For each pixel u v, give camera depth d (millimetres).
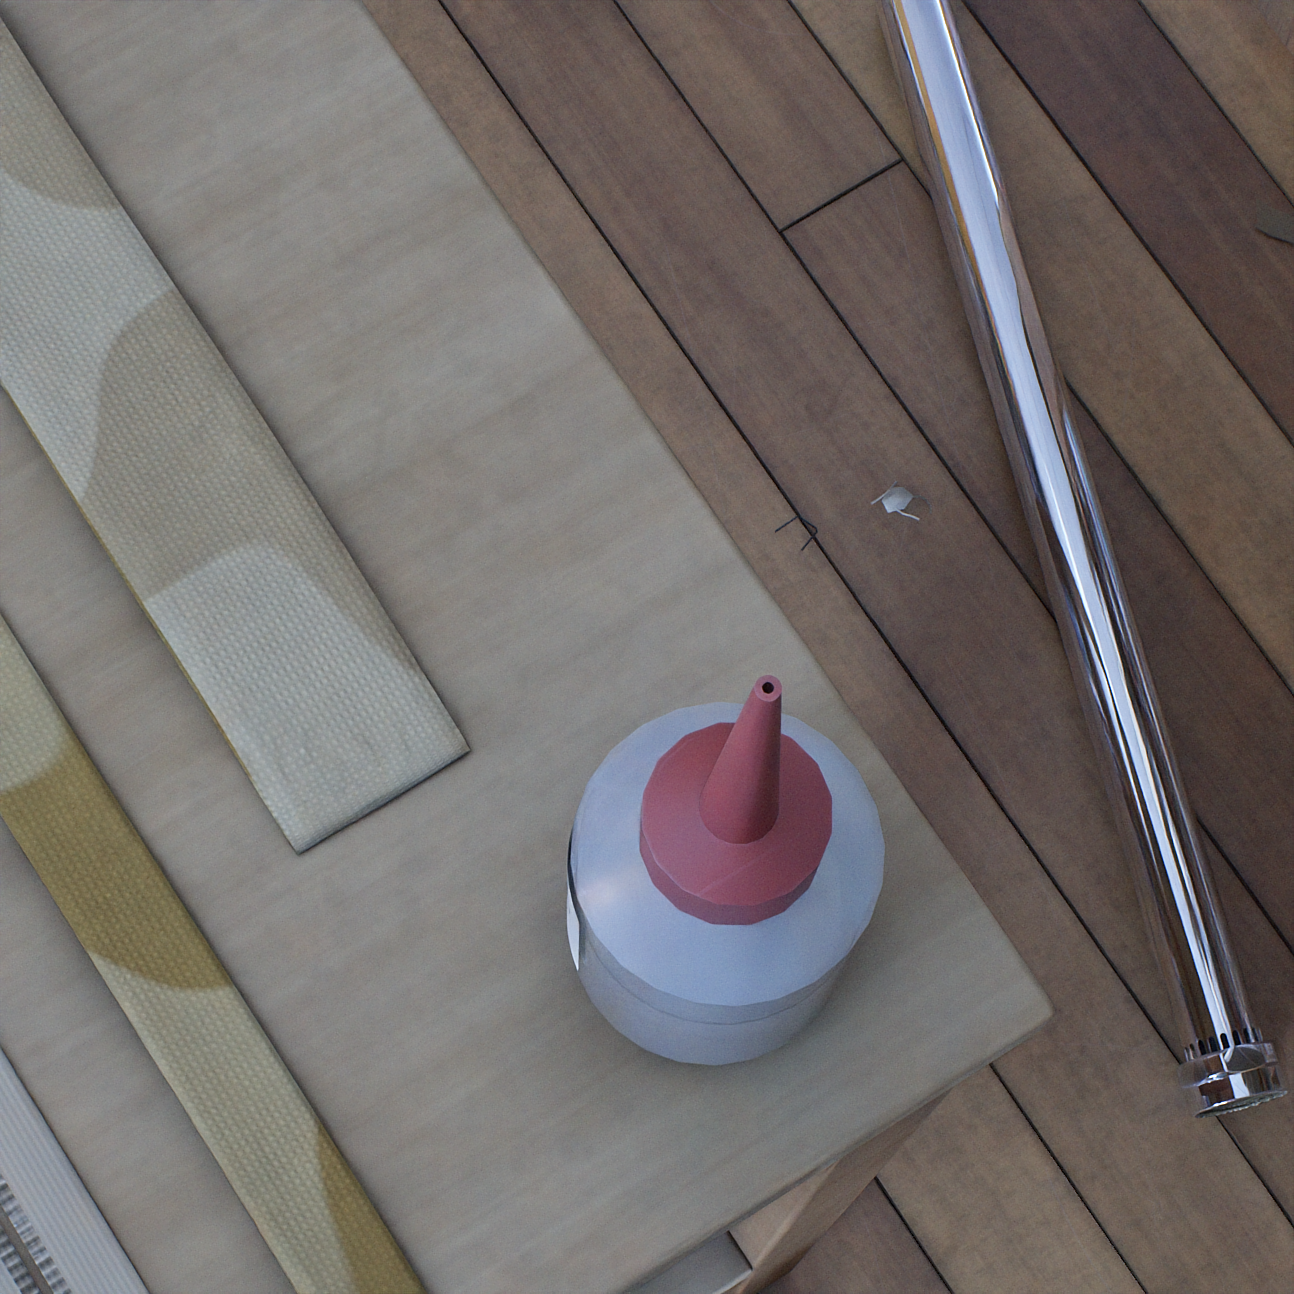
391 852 472
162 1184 459
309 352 492
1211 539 993
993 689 980
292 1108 460
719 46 1036
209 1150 460
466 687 478
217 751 476
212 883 470
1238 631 985
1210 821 970
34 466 487
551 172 1025
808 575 990
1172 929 931
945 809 971
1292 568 990
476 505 485
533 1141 461
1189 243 1018
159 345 489
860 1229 938
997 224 988
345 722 474
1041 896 964
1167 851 935
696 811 385
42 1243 456
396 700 475
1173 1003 934
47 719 475
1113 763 948
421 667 479
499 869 471
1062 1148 945
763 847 385
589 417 489
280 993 466
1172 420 1003
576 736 476
